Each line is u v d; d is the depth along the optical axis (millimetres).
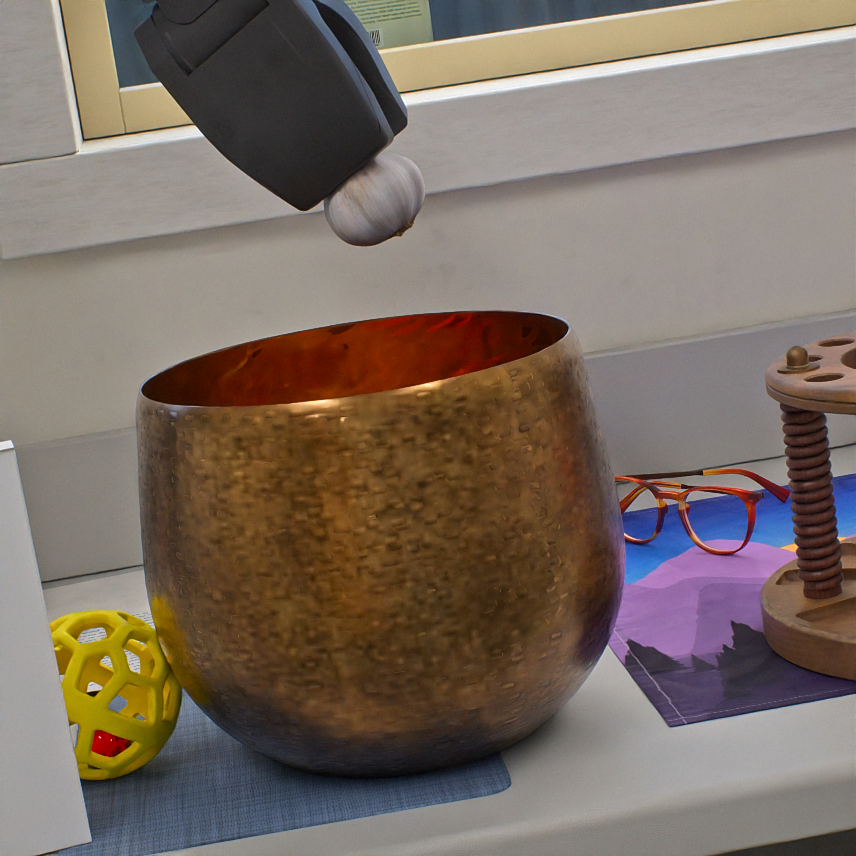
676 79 1564
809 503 1186
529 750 1105
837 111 1585
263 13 1073
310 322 1581
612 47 1695
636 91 1562
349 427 1004
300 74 1076
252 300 1572
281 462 1012
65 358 1562
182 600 1060
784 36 1708
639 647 1237
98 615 1139
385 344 1228
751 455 1624
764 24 1707
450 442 1013
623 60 1697
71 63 1643
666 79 1564
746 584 1326
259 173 1097
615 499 1105
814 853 1694
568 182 1587
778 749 1058
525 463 1033
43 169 1517
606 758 1079
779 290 1623
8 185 1516
